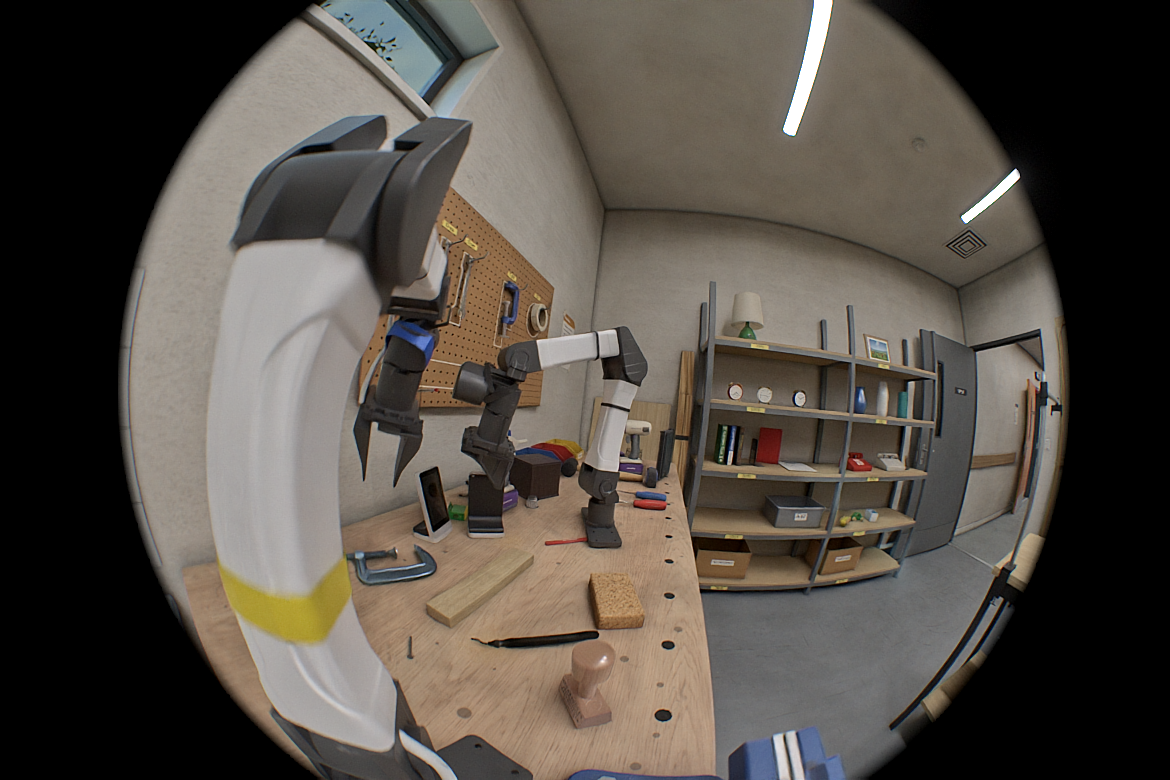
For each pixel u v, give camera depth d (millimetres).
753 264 1928
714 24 446
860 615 905
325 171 56
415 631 231
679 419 1876
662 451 1142
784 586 1367
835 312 1756
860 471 1380
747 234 1942
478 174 695
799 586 1339
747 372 1919
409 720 61
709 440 1960
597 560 503
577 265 1716
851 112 587
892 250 1496
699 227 2033
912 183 732
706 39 550
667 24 512
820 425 1721
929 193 680
